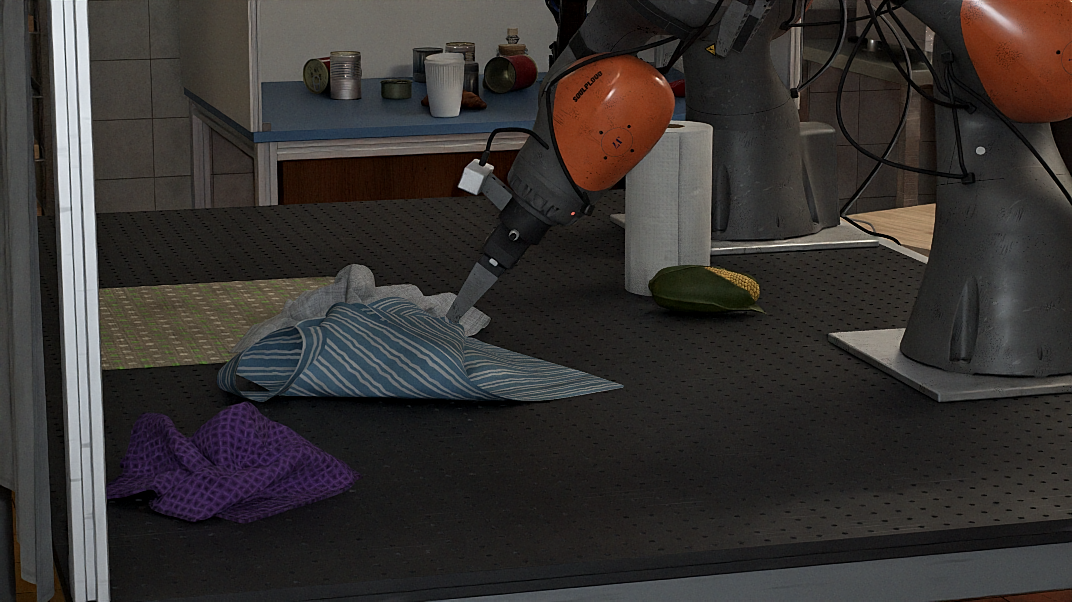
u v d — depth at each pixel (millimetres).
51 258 3458
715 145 3552
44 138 5501
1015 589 2238
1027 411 2610
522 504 2268
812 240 3542
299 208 3873
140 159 6108
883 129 6717
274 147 5252
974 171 2753
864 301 3171
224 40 5447
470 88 5803
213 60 5595
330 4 6128
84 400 1958
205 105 5769
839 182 6708
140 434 2381
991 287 2727
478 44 6268
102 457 1965
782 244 3511
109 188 6099
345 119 5425
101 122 6060
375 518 2224
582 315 3085
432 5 6210
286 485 2292
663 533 2179
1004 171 2744
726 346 2914
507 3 6270
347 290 2918
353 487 2322
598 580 2108
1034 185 2733
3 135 2060
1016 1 2627
